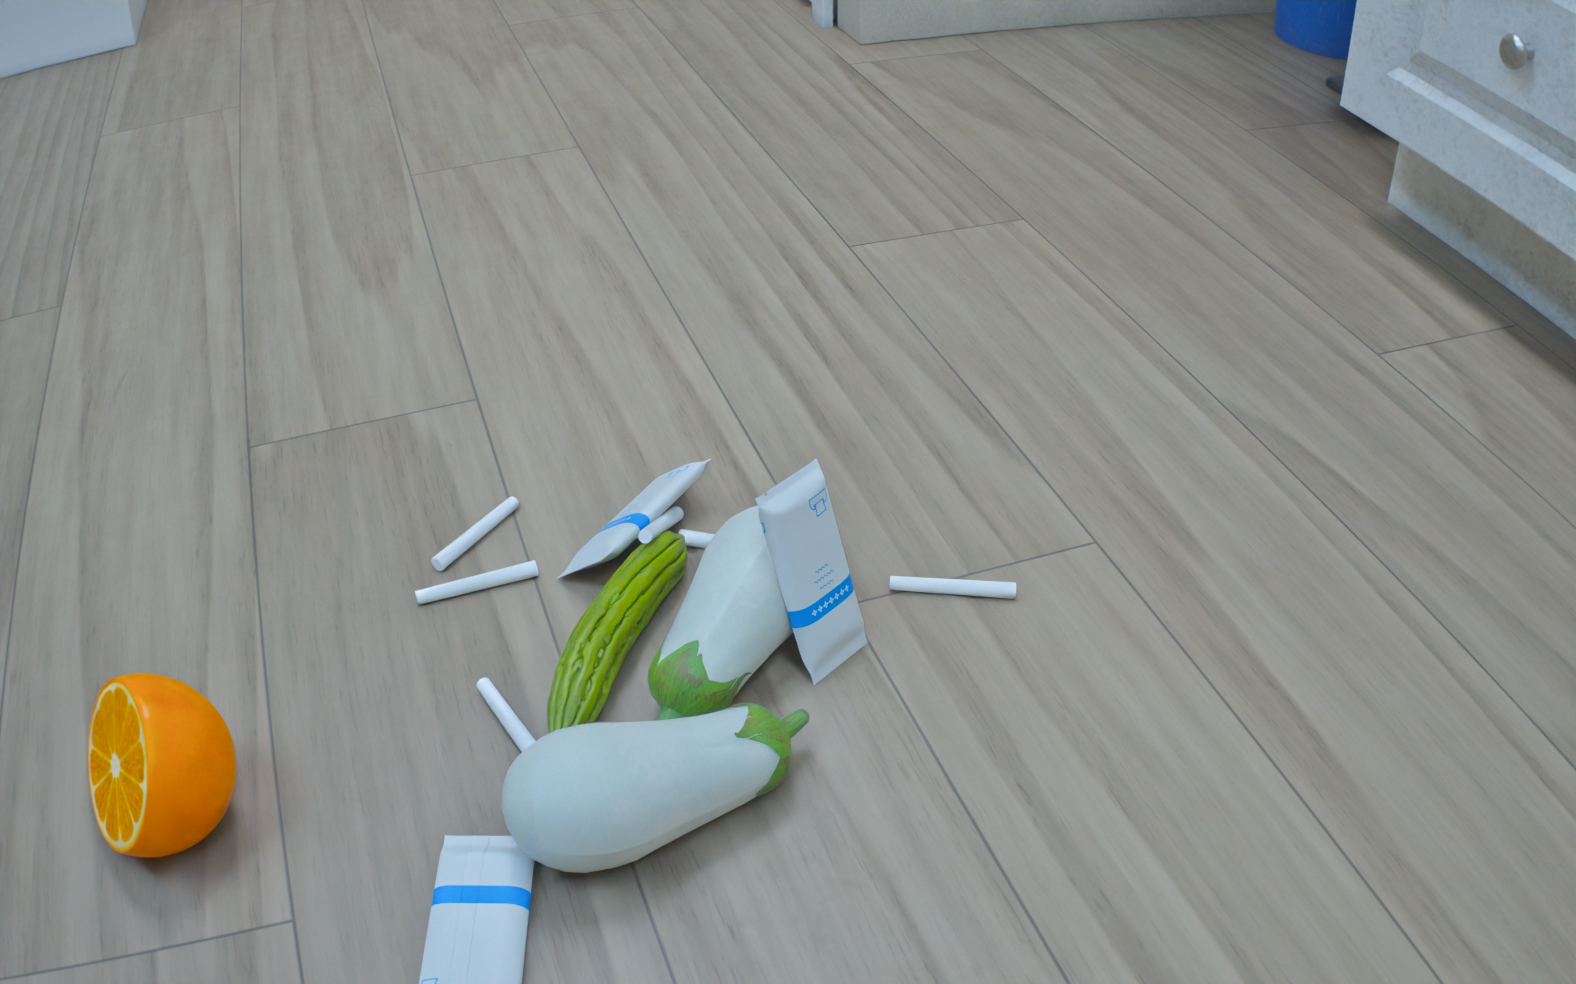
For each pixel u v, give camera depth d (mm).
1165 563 917
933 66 1652
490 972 650
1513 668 833
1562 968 649
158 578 899
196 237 1306
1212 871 716
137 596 884
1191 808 751
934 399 1071
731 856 727
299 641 853
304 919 686
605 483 985
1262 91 1624
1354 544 933
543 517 954
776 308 1179
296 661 839
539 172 1403
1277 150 1476
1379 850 722
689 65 1651
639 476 991
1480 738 786
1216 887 707
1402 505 968
